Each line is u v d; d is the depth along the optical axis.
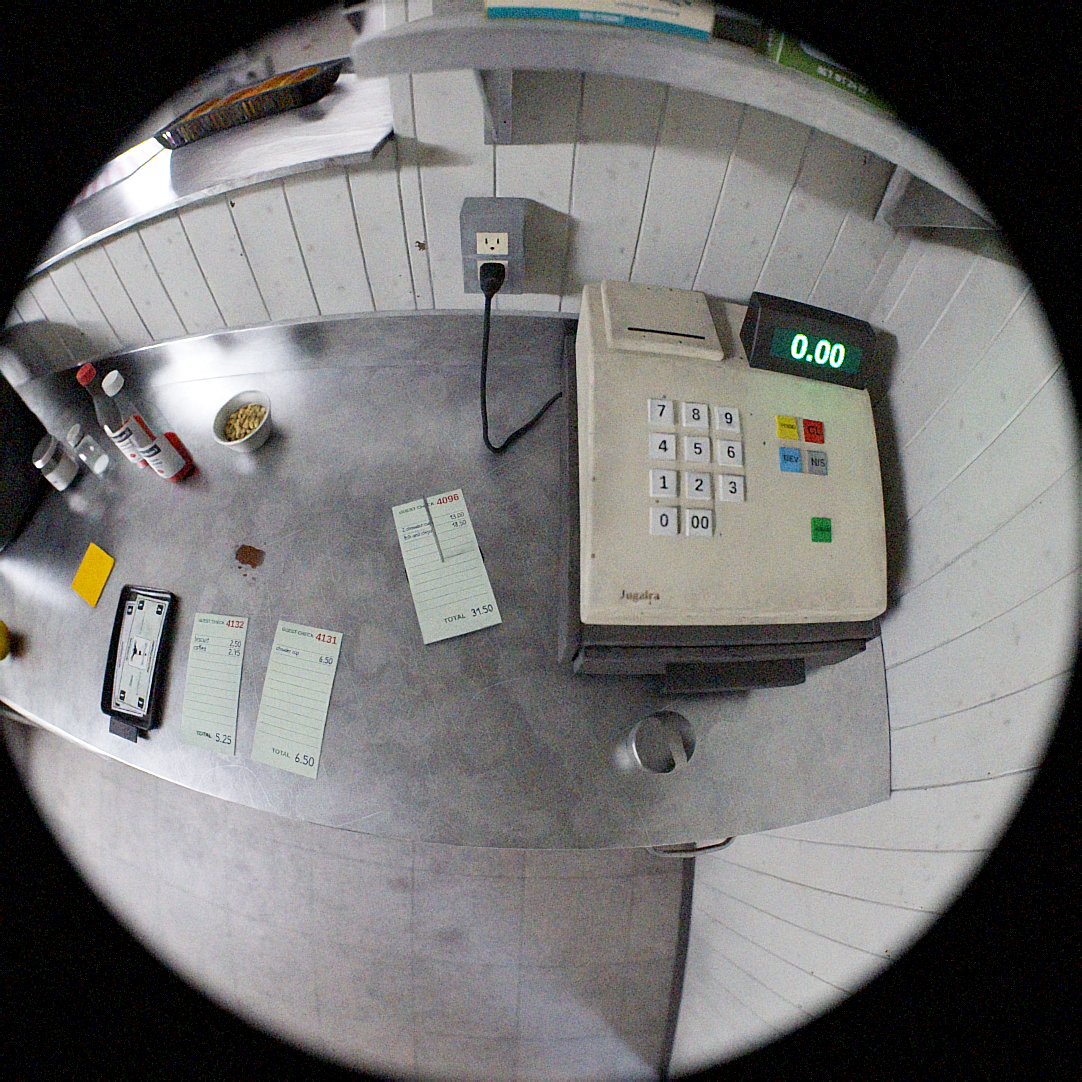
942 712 0.405
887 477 0.564
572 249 0.550
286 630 0.543
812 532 0.443
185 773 0.455
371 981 0.965
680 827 0.461
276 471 0.638
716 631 0.457
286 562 0.582
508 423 0.678
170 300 0.569
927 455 0.473
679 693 0.528
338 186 0.454
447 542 0.584
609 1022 0.920
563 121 0.390
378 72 0.180
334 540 0.597
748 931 0.711
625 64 0.177
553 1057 0.852
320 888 1.098
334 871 1.128
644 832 0.460
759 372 0.467
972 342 0.361
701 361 0.468
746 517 0.446
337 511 0.614
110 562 0.564
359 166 0.433
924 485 0.482
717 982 0.744
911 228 0.409
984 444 0.366
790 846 0.676
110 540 0.583
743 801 0.472
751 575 0.439
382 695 0.519
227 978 0.879
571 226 0.519
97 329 0.580
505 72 0.331
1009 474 0.328
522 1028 0.912
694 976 0.867
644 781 0.485
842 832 0.543
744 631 0.458
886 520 0.567
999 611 0.337
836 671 0.536
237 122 0.484
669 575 0.437
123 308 0.557
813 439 0.454
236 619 0.545
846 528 0.446
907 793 0.429
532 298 0.625
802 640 0.455
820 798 0.467
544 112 0.381
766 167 0.403
